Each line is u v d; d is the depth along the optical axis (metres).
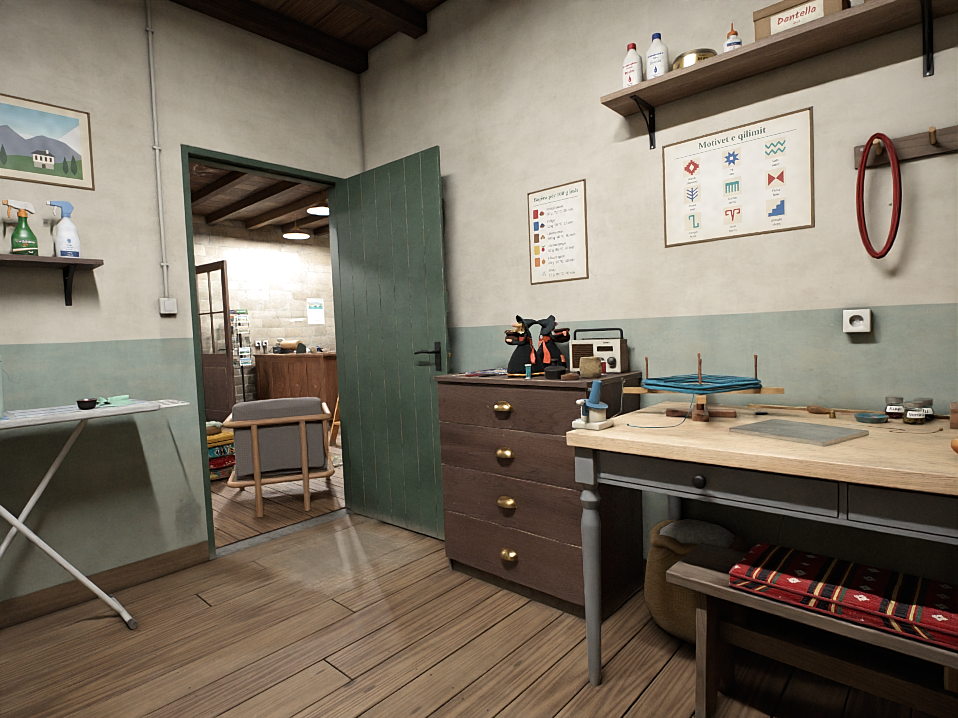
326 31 3.034
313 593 2.304
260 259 7.923
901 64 1.579
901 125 1.590
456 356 2.937
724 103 1.923
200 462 2.655
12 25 2.095
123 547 2.405
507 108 2.583
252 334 7.840
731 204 1.929
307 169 3.082
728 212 1.938
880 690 1.243
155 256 2.496
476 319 2.816
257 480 3.299
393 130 3.159
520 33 2.501
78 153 2.264
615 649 1.813
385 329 3.005
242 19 2.706
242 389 7.736
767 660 1.713
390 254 2.933
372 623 2.044
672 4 2.020
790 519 1.872
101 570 2.341
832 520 1.180
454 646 1.871
